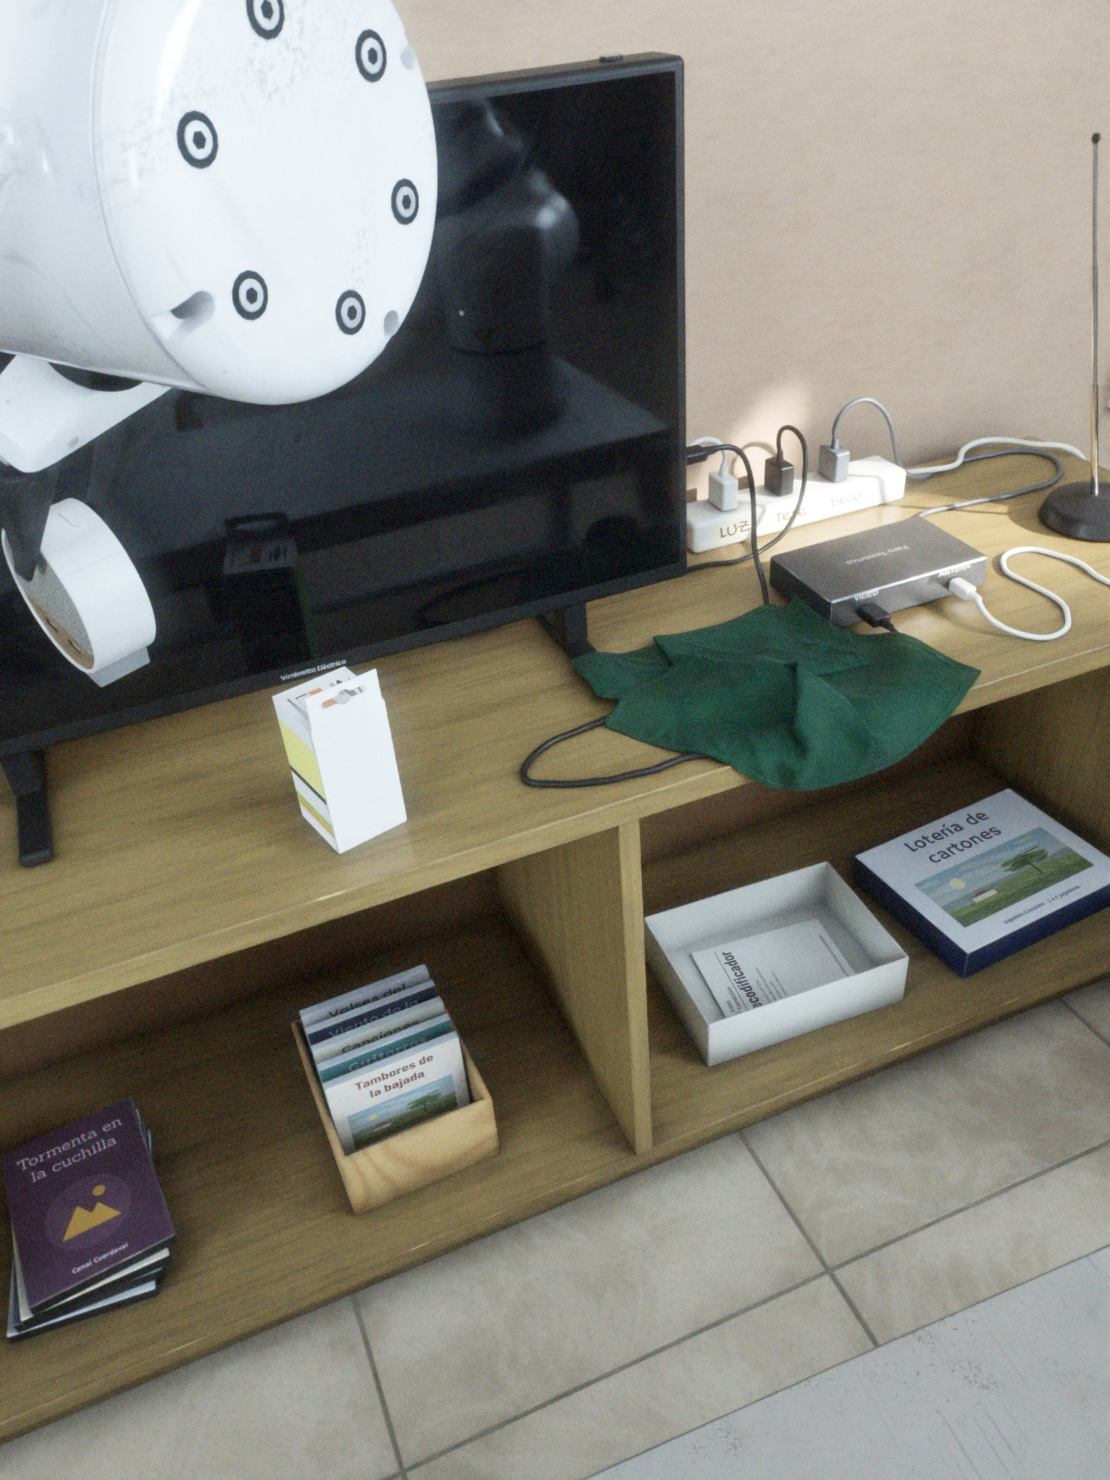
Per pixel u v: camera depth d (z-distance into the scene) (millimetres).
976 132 1268
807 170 1216
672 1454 615
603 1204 1273
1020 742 1623
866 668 1067
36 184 231
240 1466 1088
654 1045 1341
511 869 1404
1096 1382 629
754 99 1157
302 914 874
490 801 952
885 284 1322
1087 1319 656
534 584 1057
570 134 867
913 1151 1298
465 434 957
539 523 1027
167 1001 1401
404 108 273
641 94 872
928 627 1119
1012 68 1246
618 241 923
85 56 218
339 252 269
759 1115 1333
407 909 1472
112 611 656
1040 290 1408
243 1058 1370
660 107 882
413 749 1019
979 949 1368
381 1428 1105
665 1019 1370
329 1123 1180
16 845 952
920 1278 1183
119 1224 1145
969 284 1365
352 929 1454
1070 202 1360
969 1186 1260
